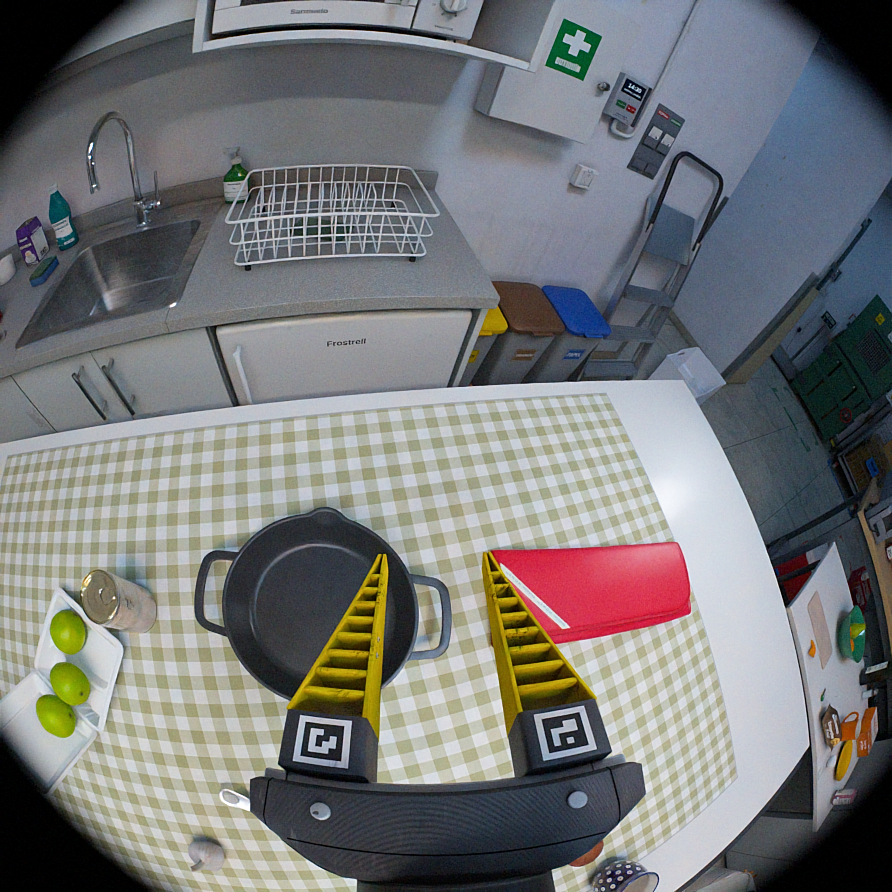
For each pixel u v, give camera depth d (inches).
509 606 6.05
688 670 20.05
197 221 27.27
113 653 12.09
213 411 22.28
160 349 22.72
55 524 14.07
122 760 8.48
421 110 30.24
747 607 23.98
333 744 3.28
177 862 5.40
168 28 7.63
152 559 16.11
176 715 11.88
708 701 18.74
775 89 23.64
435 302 27.66
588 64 23.37
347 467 22.86
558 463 27.03
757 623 23.27
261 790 2.40
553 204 46.06
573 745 3.32
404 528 21.72
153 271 29.29
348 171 34.14
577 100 27.70
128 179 22.70
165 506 18.01
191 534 17.77
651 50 23.34
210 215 27.82
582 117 29.78
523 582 20.17
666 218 48.95
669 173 40.24
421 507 22.70
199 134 23.26
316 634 16.97
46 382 18.29
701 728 17.42
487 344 53.03
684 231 51.48
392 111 29.54
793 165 50.50
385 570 6.90
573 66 23.68
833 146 35.32
